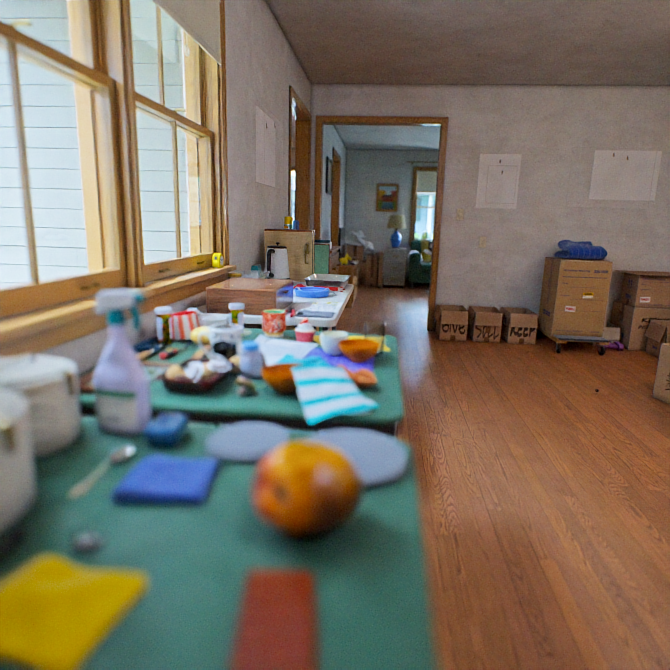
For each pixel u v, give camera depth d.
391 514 0.728
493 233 5.212
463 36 3.680
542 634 1.435
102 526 0.680
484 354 4.537
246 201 2.949
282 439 0.933
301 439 0.968
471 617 1.489
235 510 0.726
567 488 2.243
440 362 4.233
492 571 1.690
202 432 0.987
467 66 4.373
